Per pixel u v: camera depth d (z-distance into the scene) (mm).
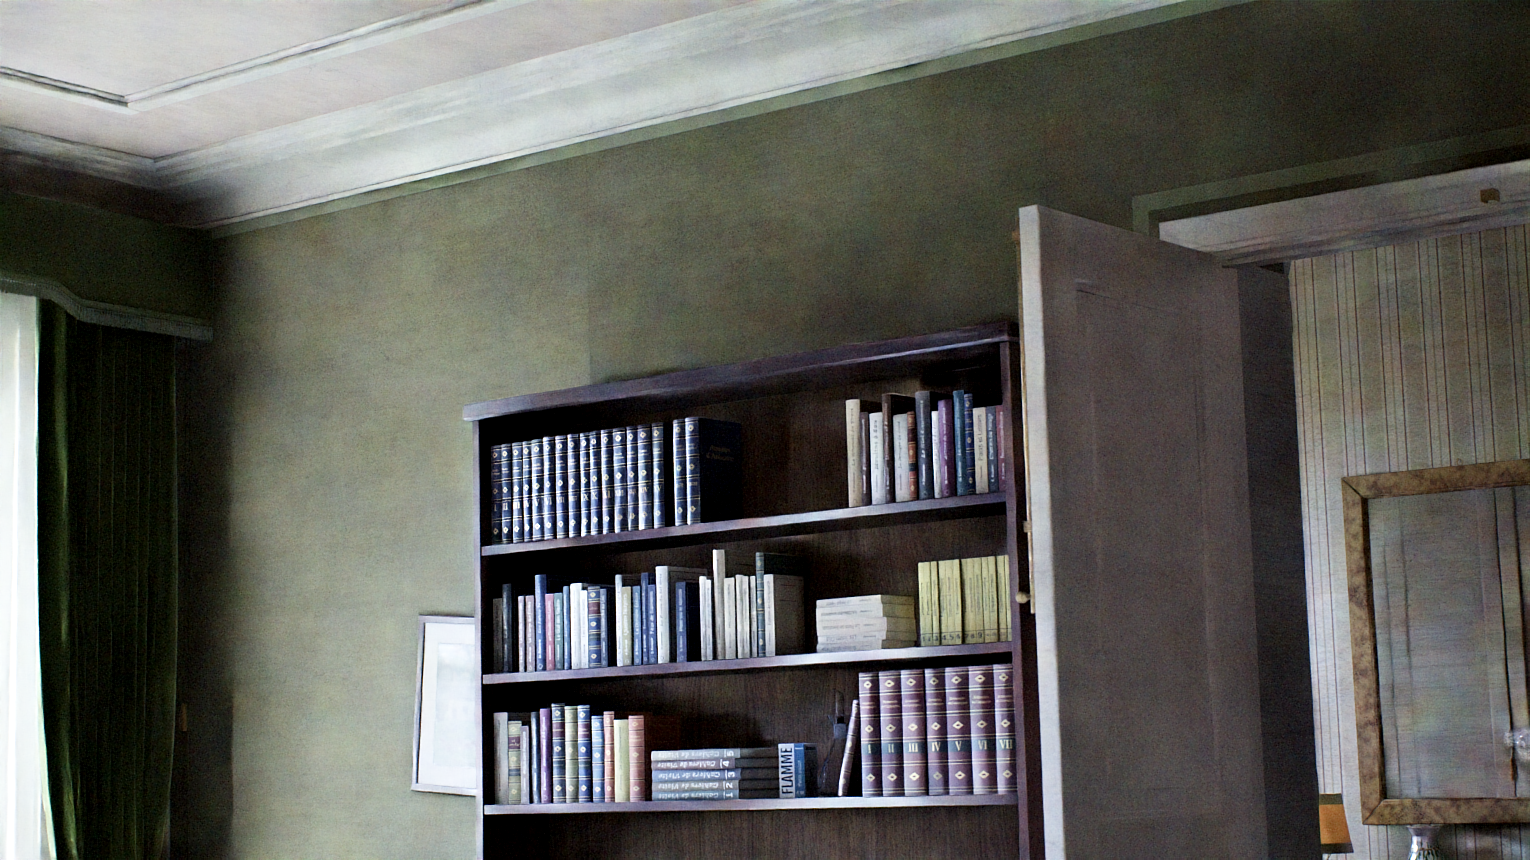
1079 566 4545
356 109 6259
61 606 6495
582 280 6150
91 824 6512
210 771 6818
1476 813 7140
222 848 6759
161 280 6800
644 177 6058
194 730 6874
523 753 5819
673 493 5668
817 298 5703
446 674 6277
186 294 6864
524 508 5896
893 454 5266
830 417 5611
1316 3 5008
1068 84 5346
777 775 5568
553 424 6074
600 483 5757
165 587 6789
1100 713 4569
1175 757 4739
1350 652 7456
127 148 6608
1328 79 4976
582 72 5915
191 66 5882
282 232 6844
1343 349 7561
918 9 5451
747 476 5740
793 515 5375
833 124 5722
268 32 5635
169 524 6811
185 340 6960
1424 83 4851
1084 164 5303
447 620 6282
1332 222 4932
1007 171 5420
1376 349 7496
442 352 6424
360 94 6156
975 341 5103
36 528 6489
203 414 6975
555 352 6183
